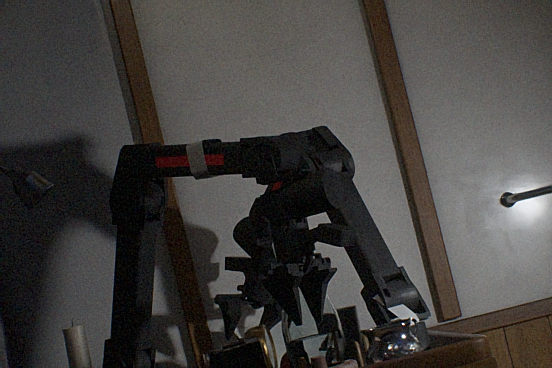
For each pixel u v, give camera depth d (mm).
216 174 2435
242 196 3133
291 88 3157
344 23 3176
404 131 3151
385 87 3156
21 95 3109
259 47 3157
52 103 3113
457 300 3136
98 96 3122
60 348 3080
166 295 3106
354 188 2669
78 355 2860
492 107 3190
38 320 3081
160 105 3132
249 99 3148
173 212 3099
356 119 3164
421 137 3173
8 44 3114
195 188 3126
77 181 3107
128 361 2526
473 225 3170
